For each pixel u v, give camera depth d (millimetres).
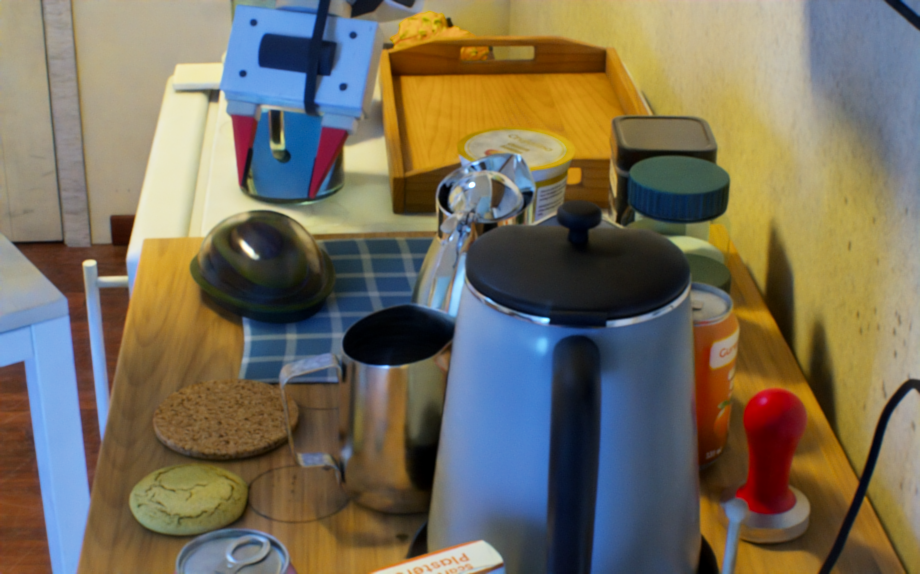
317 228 1479
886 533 1086
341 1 1326
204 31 3242
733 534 867
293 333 1256
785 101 1309
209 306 1299
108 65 3258
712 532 1028
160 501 1031
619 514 864
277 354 1226
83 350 3014
